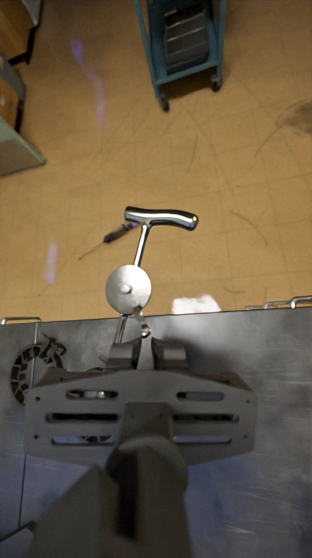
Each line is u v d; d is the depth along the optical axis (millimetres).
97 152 1640
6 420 326
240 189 1251
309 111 1249
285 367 245
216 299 1140
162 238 1313
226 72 1484
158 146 1492
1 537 287
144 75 1701
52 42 2187
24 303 1484
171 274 1242
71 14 2216
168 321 295
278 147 1249
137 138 1563
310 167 1170
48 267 1502
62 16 2255
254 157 1275
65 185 1649
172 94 1572
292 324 254
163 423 104
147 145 1521
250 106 1367
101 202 1512
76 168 1660
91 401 117
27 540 267
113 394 133
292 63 1358
